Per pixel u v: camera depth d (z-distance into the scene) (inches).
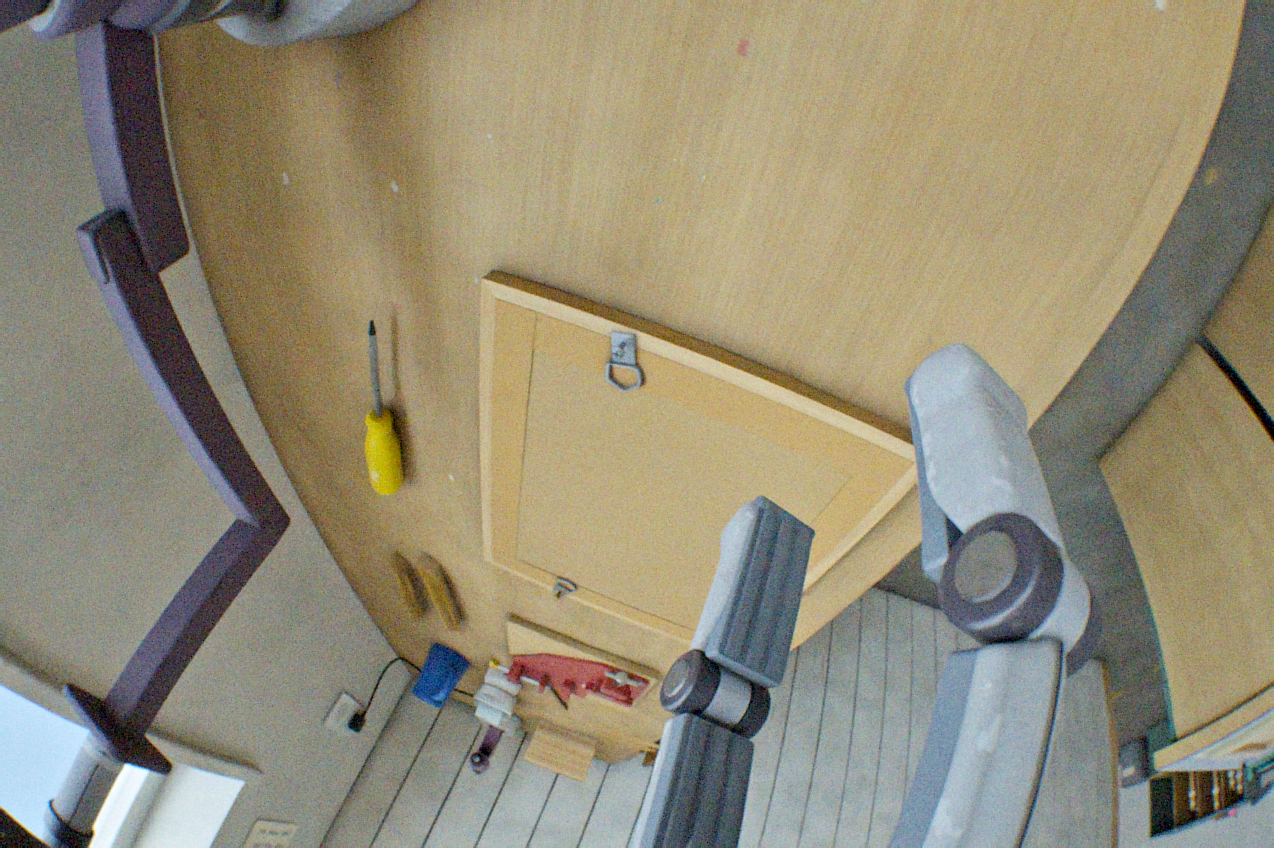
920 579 61.75
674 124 6.57
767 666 2.99
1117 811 37.87
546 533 14.94
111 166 4.14
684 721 2.70
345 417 15.52
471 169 8.11
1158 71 2.53
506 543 16.27
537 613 21.09
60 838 3.32
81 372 9.33
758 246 7.53
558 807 41.72
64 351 8.48
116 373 10.75
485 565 19.41
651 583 14.94
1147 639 51.19
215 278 12.88
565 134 7.19
